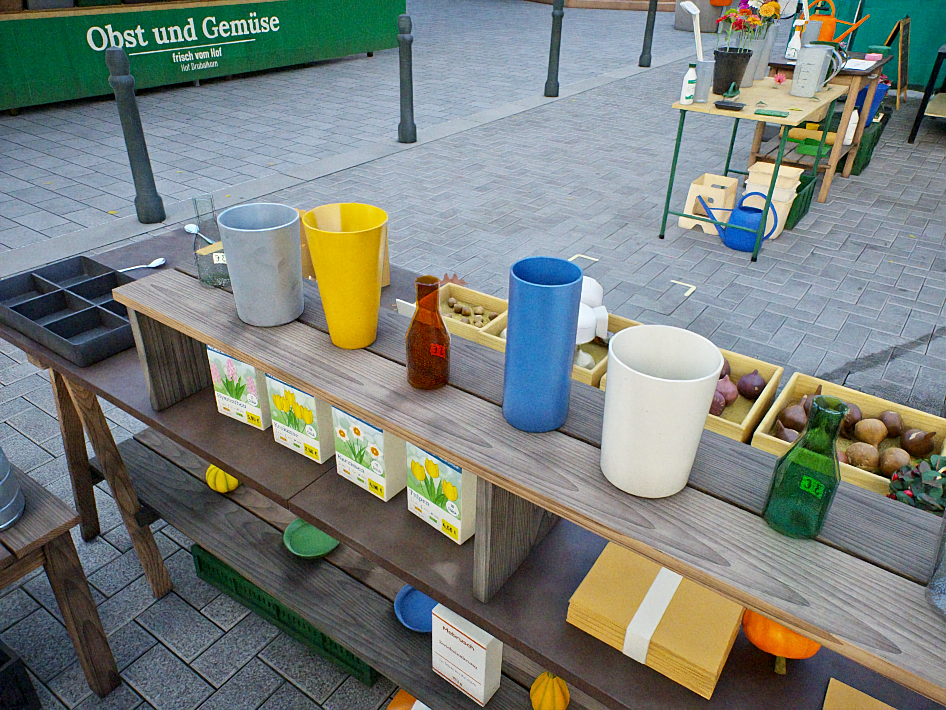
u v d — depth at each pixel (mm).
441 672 1408
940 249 4074
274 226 1127
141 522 1821
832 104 4256
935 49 7417
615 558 979
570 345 843
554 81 7336
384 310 1162
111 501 2207
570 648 909
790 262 3885
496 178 5058
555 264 859
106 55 3741
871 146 5352
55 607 1874
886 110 5884
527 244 4029
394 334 1096
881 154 5737
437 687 1396
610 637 910
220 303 1170
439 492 1036
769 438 1152
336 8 8448
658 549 731
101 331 1557
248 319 1101
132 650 1768
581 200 4685
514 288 813
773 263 3867
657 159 5529
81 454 1872
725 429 1191
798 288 3605
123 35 6588
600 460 828
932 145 5985
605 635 913
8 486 1377
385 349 1057
